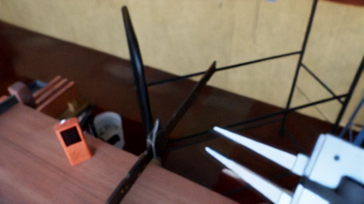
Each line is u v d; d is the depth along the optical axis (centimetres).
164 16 270.9
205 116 260.8
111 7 296.8
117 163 85.6
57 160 86.7
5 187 79.8
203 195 77.2
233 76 274.0
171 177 81.6
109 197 71.4
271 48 237.5
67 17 341.1
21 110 104.0
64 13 339.3
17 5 376.0
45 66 326.3
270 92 264.6
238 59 259.6
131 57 146.3
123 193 76.0
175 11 261.5
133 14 288.1
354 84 147.9
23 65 328.9
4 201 76.6
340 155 24.6
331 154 25.0
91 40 345.5
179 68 302.4
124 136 243.5
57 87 154.6
